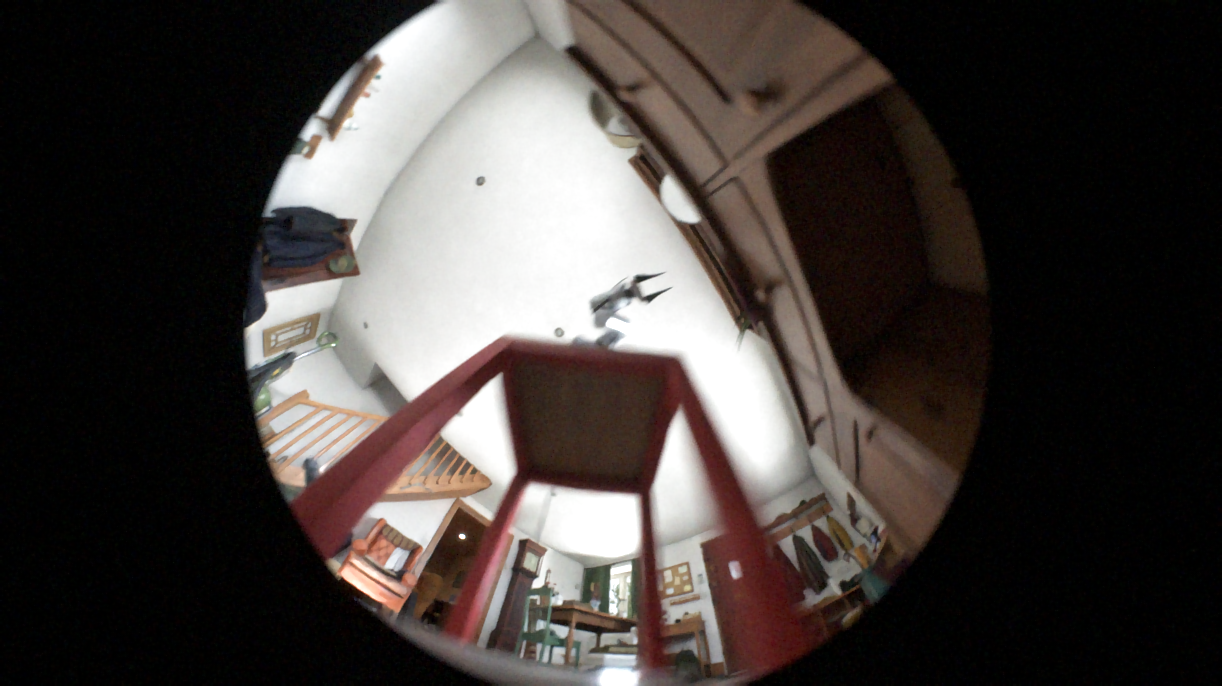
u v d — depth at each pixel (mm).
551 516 3076
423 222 1752
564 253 1856
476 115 1446
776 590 84
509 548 2917
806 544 2001
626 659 880
